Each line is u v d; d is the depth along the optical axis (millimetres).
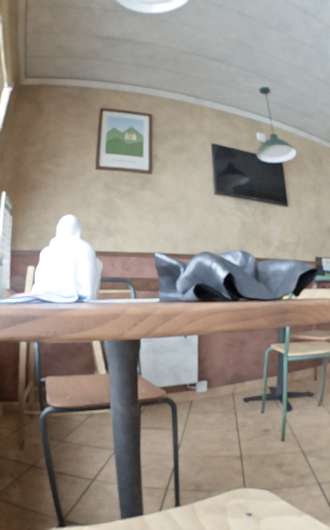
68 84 1938
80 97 1983
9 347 1775
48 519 771
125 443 559
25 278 1819
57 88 1923
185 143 2248
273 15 1236
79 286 672
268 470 1106
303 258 2588
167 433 1591
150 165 2120
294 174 2618
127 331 243
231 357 2291
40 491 939
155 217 2139
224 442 1440
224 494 382
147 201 2125
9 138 1807
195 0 1191
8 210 661
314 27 1256
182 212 2209
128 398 566
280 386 2010
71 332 228
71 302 478
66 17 1266
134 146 2098
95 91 2022
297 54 1569
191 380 2073
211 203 2293
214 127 2348
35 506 833
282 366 2015
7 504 806
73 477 1082
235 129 2419
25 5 1077
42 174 1887
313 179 2709
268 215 2473
